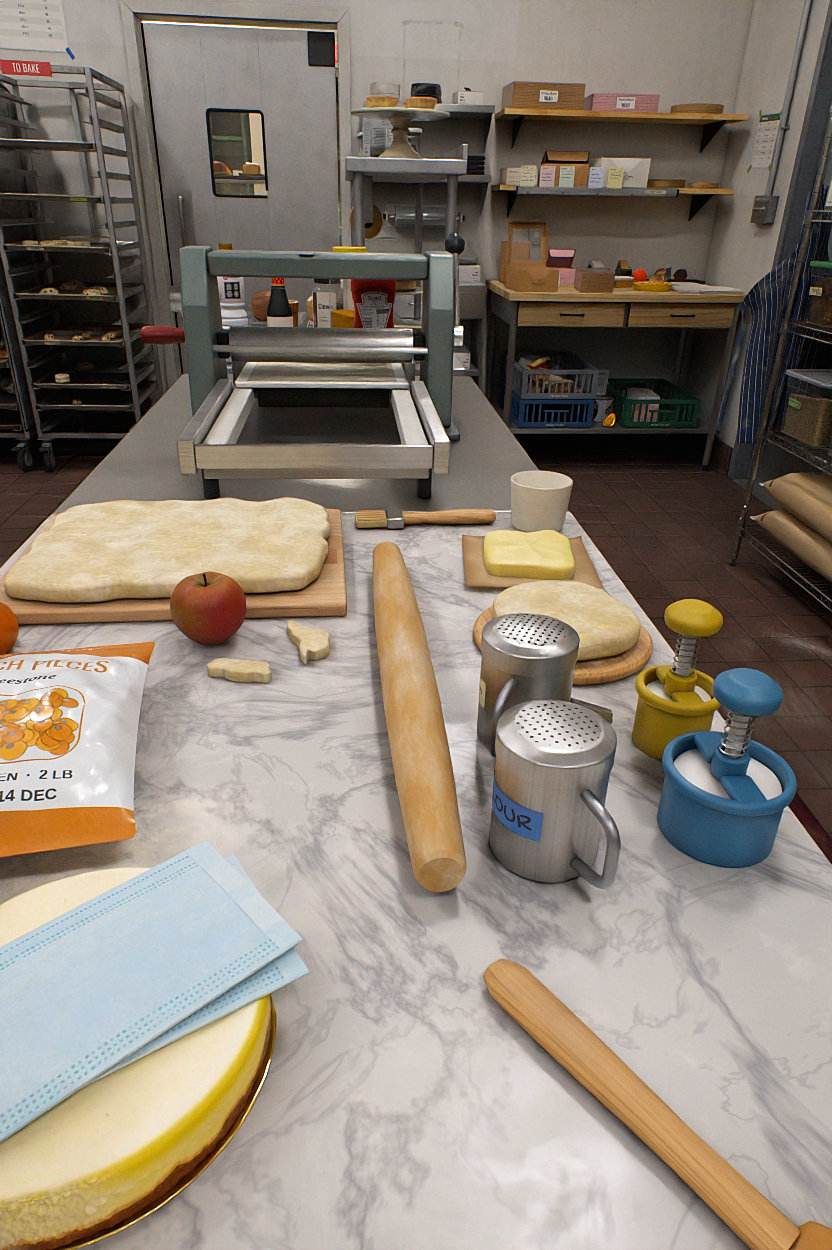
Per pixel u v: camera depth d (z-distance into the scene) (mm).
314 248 4518
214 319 1419
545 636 588
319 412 1624
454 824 499
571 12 4069
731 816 501
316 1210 340
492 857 524
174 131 4219
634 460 4659
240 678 705
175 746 623
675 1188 351
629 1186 351
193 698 683
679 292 4105
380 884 501
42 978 390
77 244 3825
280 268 1364
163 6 3922
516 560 904
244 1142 364
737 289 4131
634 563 3302
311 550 877
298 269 1367
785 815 567
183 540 895
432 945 461
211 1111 351
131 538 895
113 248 3793
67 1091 343
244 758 611
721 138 4375
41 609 789
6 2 3882
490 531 989
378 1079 390
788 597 3041
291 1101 380
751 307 2975
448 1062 399
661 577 3185
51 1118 341
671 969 450
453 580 910
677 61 4200
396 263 1374
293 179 4358
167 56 4075
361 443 1422
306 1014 420
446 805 510
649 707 610
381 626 729
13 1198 313
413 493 1182
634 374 4916
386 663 670
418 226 2796
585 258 4593
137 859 516
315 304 2239
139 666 652
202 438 1108
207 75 4122
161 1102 347
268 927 419
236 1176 351
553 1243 332
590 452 4795
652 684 635
